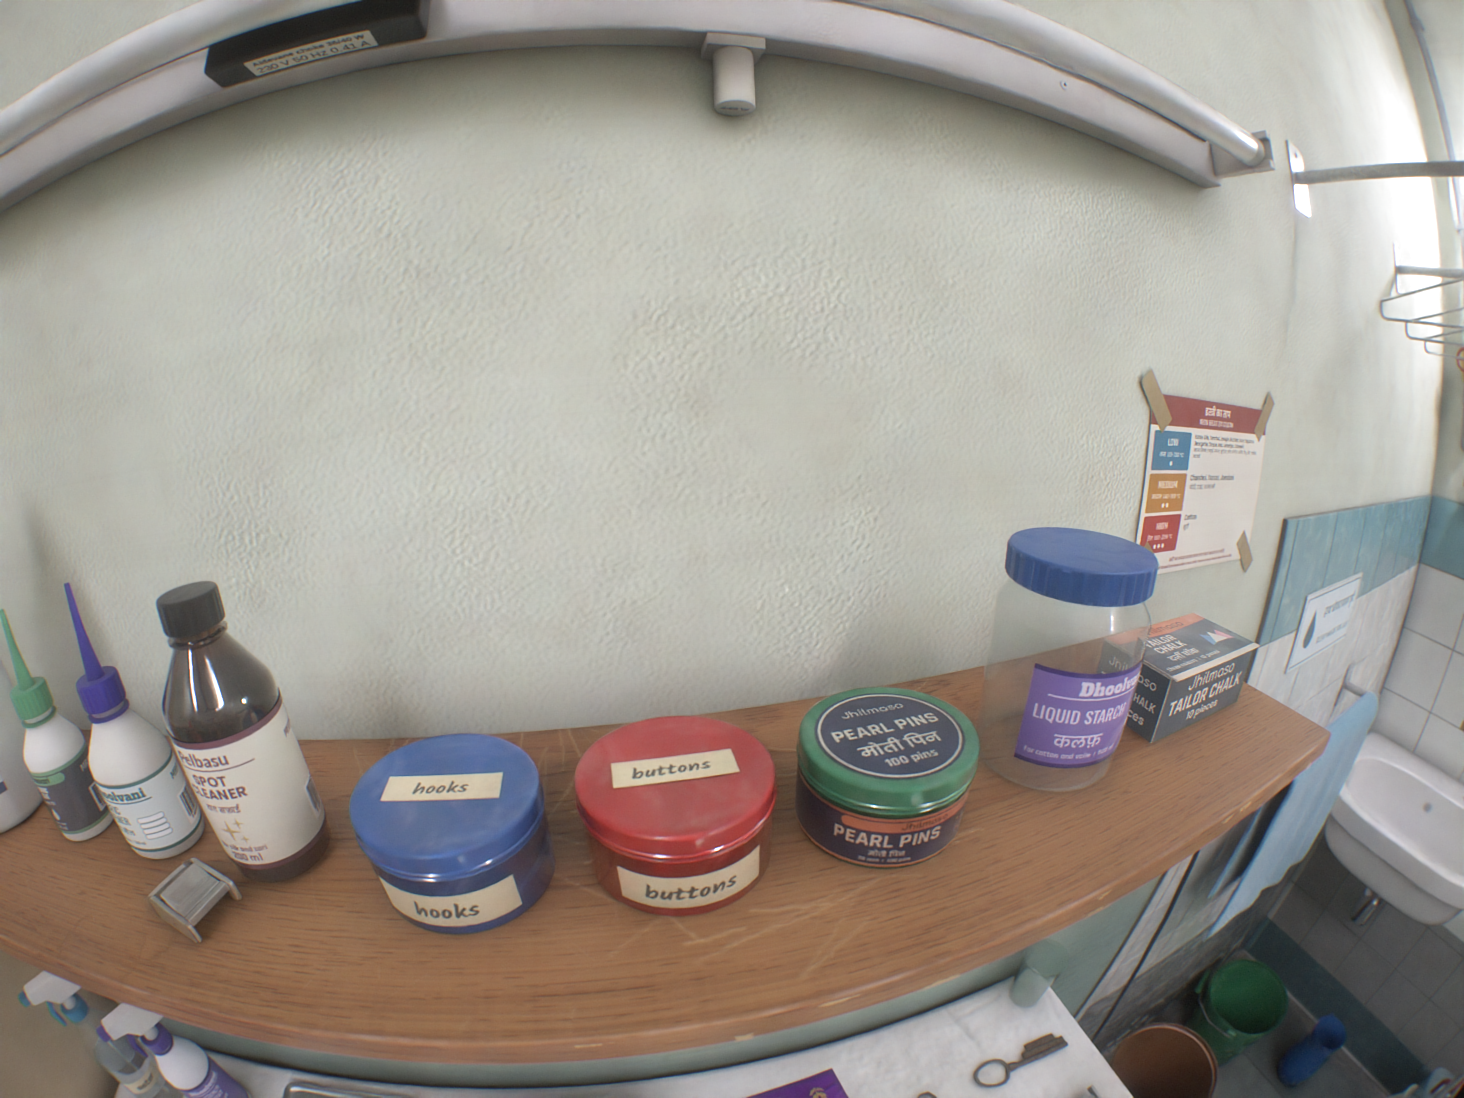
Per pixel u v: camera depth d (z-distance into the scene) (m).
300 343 0.246
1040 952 0.557
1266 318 0.373
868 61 0.251
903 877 0.213
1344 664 0.600
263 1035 0.124
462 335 0.265
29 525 0.218
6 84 0.115
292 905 0.180
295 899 0.183
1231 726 0.268
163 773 0.185
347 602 0.286
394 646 0.298
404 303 0.254
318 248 0.235
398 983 0.156
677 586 0.323
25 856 0.138
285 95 0.203
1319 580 0.494
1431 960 0.386
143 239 0.202
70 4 0.115
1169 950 0.718
